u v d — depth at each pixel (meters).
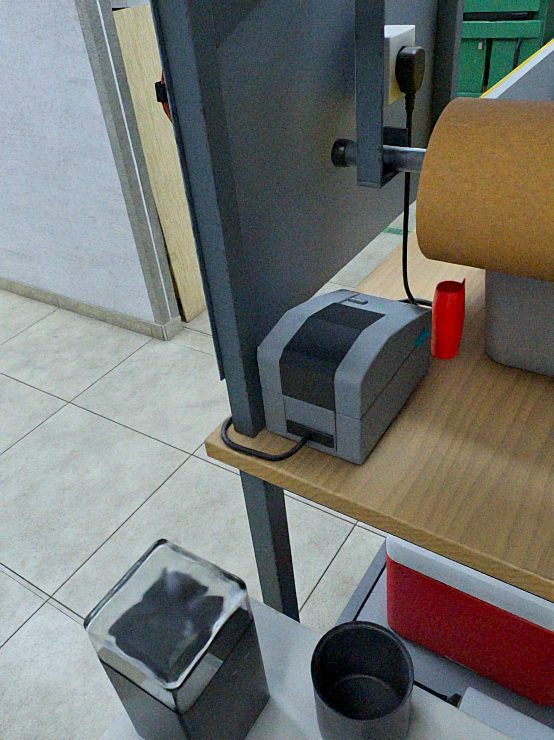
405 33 0.697
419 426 0.711
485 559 0.569
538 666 1.061
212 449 0.727
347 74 0.735
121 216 2.285
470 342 0.833
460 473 0.648
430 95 0.969
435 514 0.608
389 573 1.160
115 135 2.066
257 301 0.701
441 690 1.173
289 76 0.637
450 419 0.715
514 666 1.100
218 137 0.523
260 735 0.609
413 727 0.602
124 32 2.078
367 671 0.637
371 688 0.629
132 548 1.725
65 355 2.554
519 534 0.580
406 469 0.659
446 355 0.802
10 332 2.747
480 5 3.025
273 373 0.658
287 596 0.933
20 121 2.300
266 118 0.623
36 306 2.920
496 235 0.478
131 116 2.090
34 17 1.973
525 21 2.953
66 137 2.208
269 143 0.639
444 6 0.896
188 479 1.918
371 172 0.546
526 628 1.018
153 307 2.489
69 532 1.793
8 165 2.496
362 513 0.634
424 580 1.100
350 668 0.635
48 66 2.060
